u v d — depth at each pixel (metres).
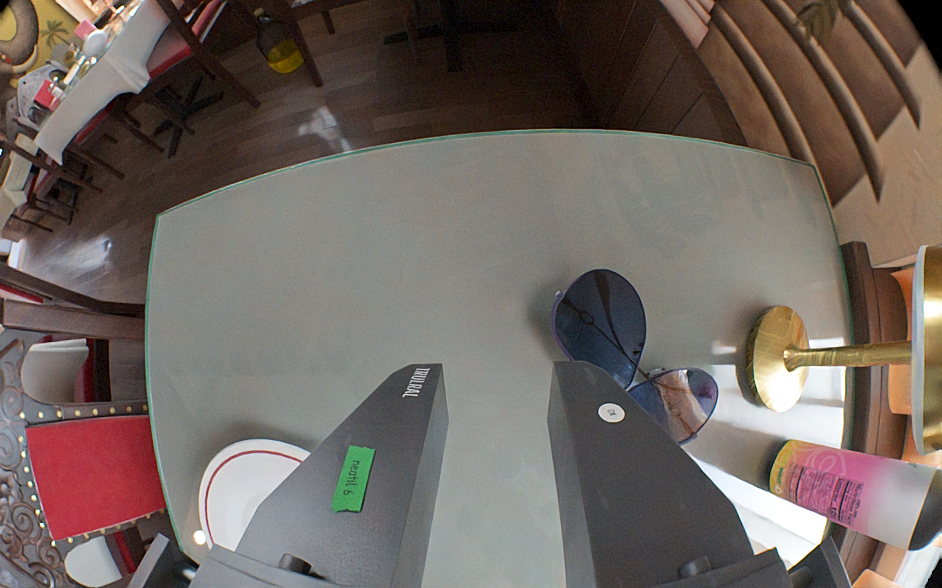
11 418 0.116
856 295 0.175
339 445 0.075
